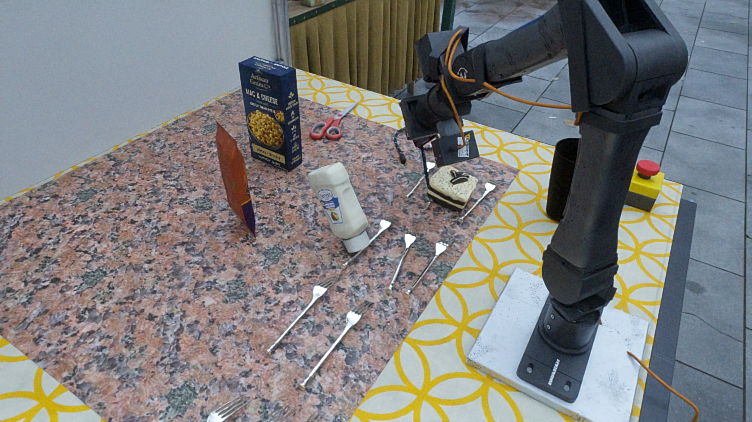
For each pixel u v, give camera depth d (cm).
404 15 254.6
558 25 51.3
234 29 122.7
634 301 76.0
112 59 98.2
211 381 62.5
